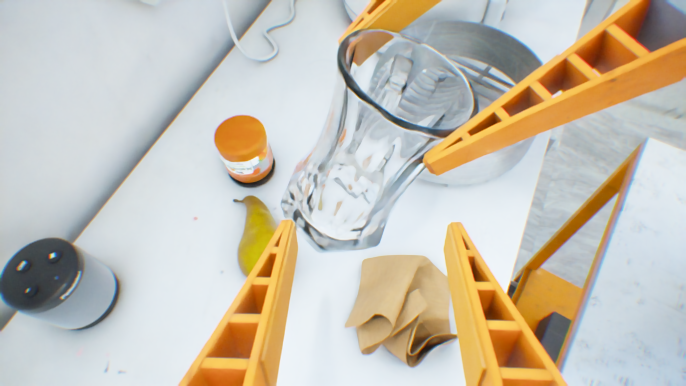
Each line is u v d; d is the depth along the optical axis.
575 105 0.152
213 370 0.111
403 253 0.521
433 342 0.452
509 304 0.123
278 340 0.131
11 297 0.415
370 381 0.451
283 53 0.707
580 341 0.557
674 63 0.141
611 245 0.621
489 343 0.113
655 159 0.691
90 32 0.490
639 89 0.153
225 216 0.558
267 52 0.709
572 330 0.583
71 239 0.571
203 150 0.613
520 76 0.606
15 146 0.456
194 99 0.664
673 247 0.616
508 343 0.121
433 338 0.443
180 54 0.639
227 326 0.122
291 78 0.677
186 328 0.487
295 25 0.740
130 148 0.612
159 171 0.598
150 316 0.496
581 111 0.158
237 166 0.531
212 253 0.532
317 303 0.495
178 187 0.584
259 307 0.141
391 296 0.427
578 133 1.675
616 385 0.530
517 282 1.294
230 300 0.501
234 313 0.125
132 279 0.520
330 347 0.470
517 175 0.570
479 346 0.114
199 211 0.563
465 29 0.612
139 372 0.466
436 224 0.539
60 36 0.459
